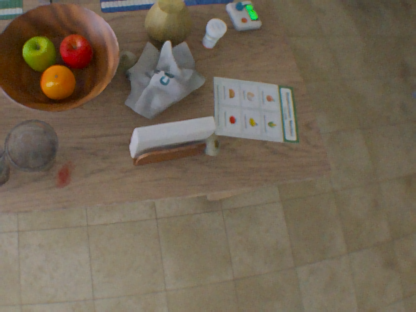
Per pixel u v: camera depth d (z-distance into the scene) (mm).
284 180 655
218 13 818
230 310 1199
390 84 1628
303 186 1398
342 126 1518
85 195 636
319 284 1233
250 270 1260
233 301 1213
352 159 1452
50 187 640
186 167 662
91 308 1197
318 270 1256
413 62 1701
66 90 659
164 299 1216
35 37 693
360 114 1547
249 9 794
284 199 1375
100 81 680
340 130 1509
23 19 703
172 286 1235
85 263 1263
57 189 639
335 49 1700
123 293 1222
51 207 625
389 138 1499
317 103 1563
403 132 1515
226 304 1208
